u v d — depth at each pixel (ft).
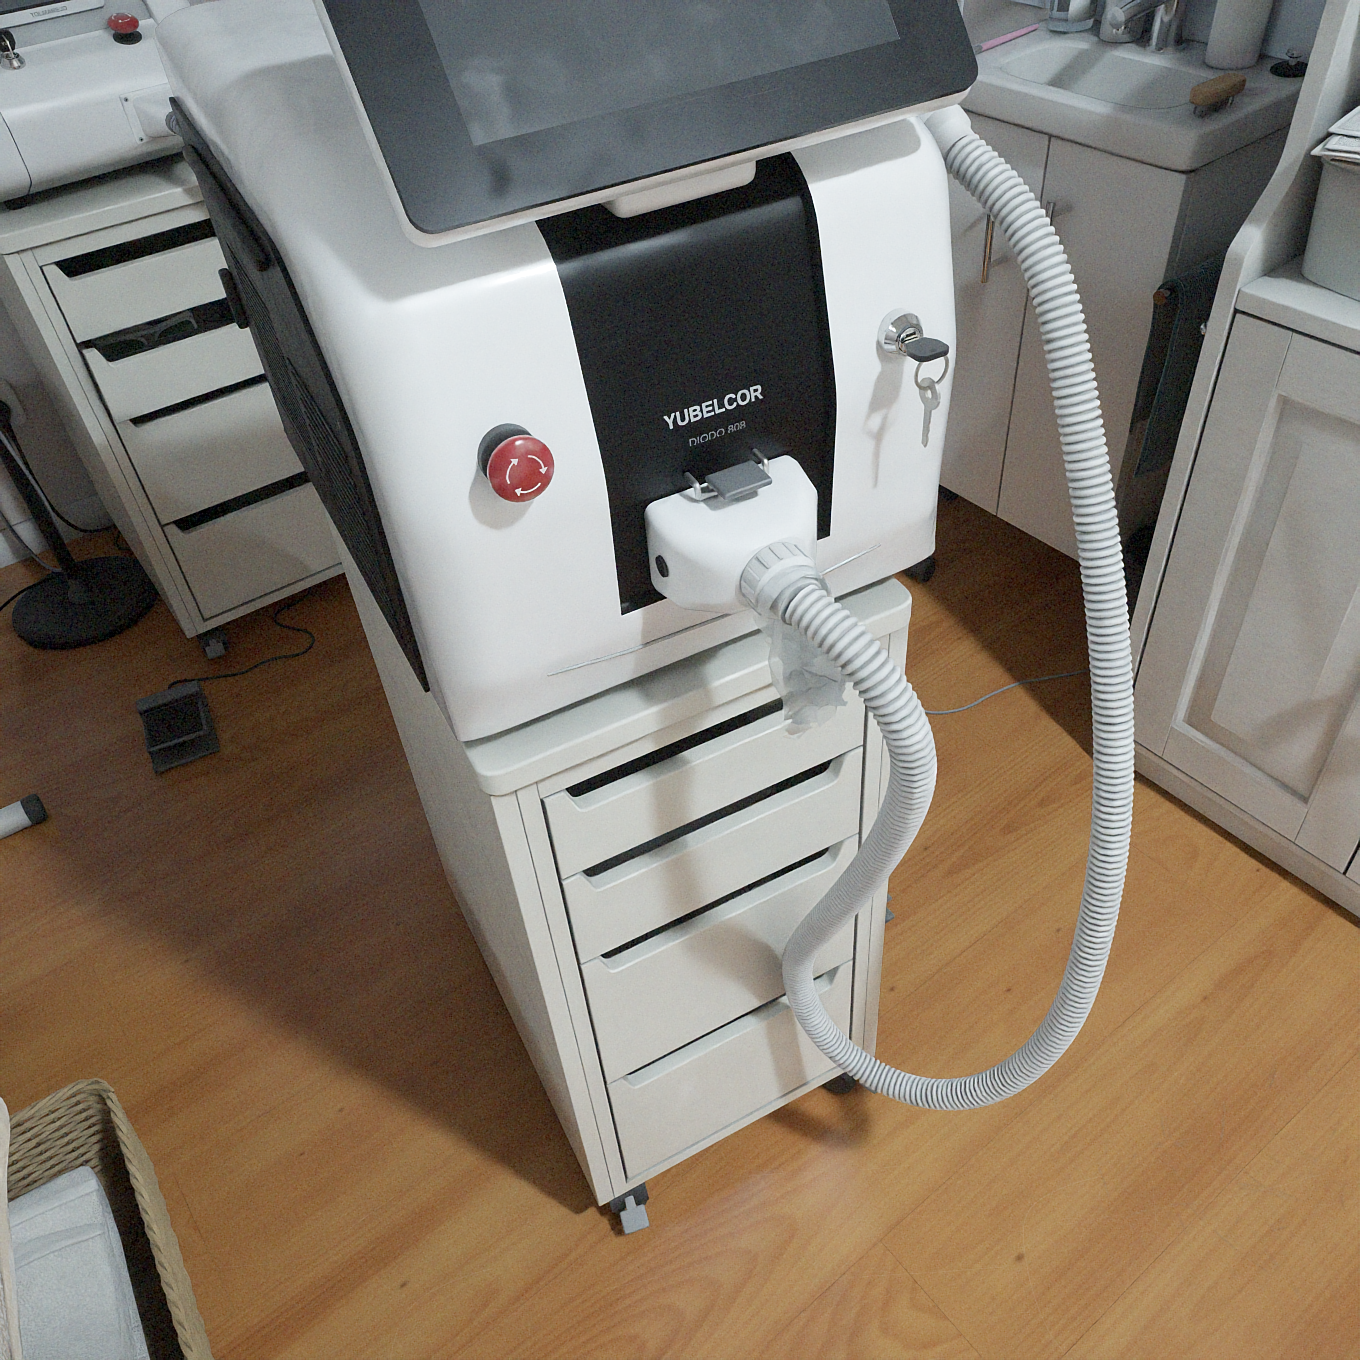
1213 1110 4.518
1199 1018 4.791
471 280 2.056
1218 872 5.291
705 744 3.029
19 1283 3.875
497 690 2.523
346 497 2.676
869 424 2.534
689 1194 4.412
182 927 5.453
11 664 6.892
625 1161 4.077
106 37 5.163
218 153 2.576
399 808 5.886
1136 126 4.667
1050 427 5.770
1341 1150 4.386
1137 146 4.701
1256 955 4.981
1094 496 2.648
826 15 2.083
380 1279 4.274
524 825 2.820
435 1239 4.360
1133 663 5.287
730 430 2.404
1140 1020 4.800
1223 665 4.920
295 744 6.262
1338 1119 4.468
